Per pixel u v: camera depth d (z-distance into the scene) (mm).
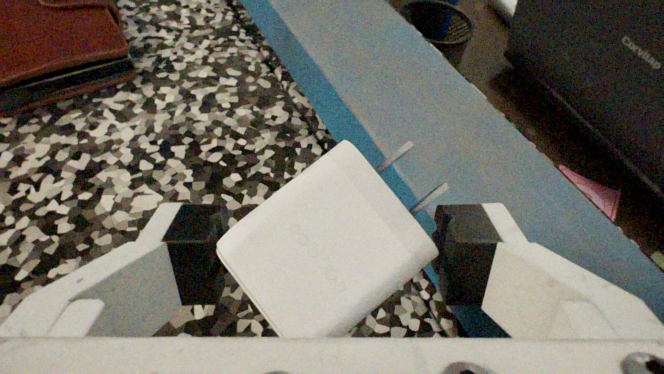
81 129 195
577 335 62
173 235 86
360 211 83
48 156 184
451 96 185
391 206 84
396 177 159
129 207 172
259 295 81
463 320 150
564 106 508
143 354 51
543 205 153
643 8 362
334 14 216
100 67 206
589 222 150
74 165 182
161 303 87
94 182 178
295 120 210
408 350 51
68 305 68
